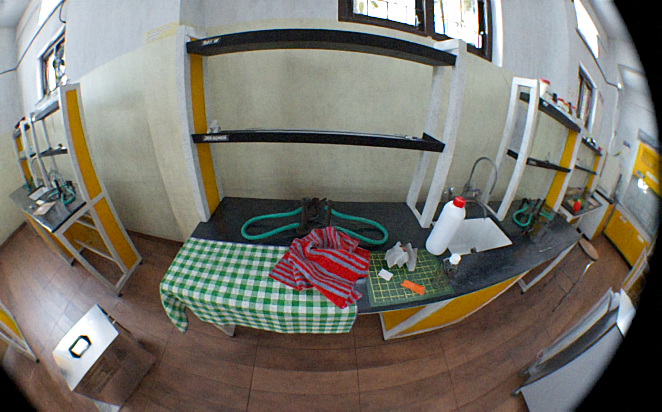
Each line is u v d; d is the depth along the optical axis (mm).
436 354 765
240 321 524
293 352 901
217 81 952
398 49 499
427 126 737
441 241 580
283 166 1182
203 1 700
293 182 1230
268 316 476
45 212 593
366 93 965
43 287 598
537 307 705
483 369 531
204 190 761
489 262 535
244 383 689
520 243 577
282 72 932
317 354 891
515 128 943
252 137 640
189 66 552
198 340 885
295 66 916
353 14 880
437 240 592
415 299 468
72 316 601
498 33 680
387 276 551
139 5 661
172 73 706
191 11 641
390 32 796
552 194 785
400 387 630
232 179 1236
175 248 1580
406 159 1128
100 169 1244
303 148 1126
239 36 496
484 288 487
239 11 768
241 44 513
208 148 793
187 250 625
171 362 694
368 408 548
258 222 800
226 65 912
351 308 466
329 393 660
